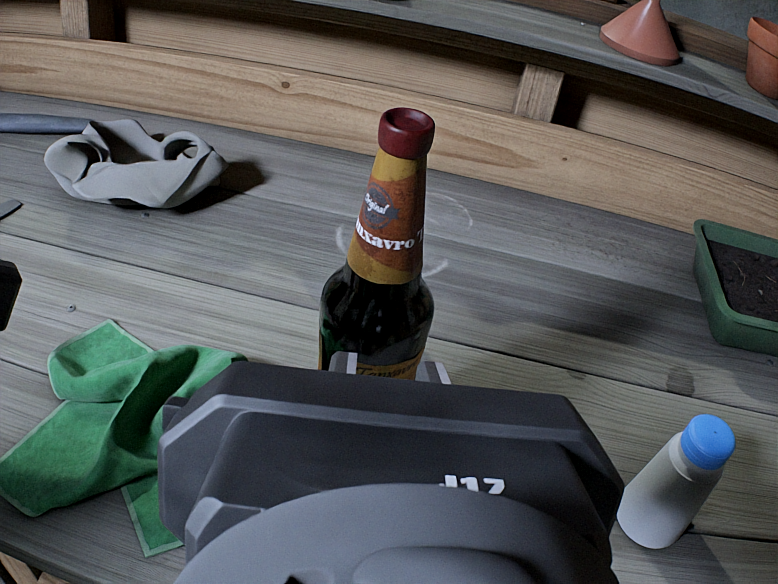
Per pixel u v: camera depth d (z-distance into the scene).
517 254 0.711
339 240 0.691
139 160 0.733
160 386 0.508
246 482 0.126
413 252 0.355
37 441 0.467
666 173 0.744
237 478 0.127
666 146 0.812
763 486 0.510
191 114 0.835
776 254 0.709
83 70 0.821
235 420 0.155
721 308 0.600
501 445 0.153
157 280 0.616
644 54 0.617
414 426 0.157
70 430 0.479
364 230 0.350
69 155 0.636
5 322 0.180
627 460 0.522
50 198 0.690
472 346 0.603
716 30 0.698
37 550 0.405
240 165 0.775
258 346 0.571
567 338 0.622
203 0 0.747
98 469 0.434
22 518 0.420
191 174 0.665
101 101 0.848
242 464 0.133
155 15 0.845
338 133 0.811
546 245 0.729
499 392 0.177
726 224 0.766
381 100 0.770
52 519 0.425
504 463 0.145
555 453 0.152
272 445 0.142
